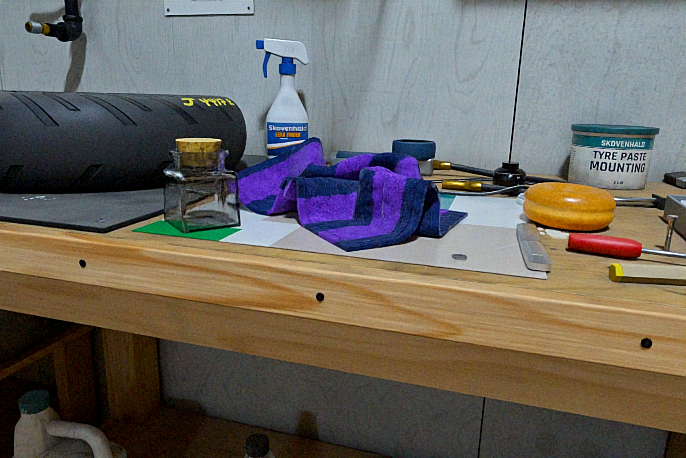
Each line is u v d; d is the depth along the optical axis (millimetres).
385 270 410
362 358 497
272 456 899
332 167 577
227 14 1079
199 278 441
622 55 888
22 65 1263
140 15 1139
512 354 452
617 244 450
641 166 809
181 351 1322
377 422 1199
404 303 391
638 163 805
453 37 960
